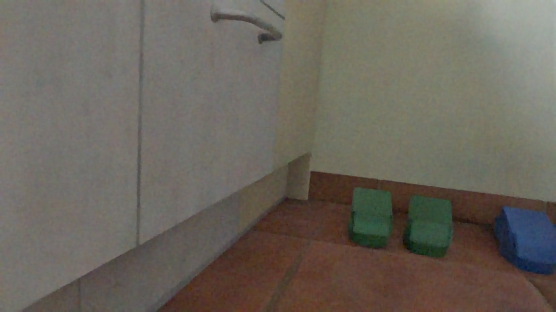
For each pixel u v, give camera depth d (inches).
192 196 17.31
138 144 13.26
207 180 18.60
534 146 38.77
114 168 12.02
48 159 9.61
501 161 39.74
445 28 39.32
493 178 40.17
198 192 17.83
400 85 41.23
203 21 16.28
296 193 45.05
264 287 23.75
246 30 20.96
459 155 40.70
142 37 12.64
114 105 11.67
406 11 40.04
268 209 38.70
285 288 23.87
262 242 30.99
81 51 10.19
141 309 18.99
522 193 39.66
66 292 14.11
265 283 24.27
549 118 38.08
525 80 38.14
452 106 40.20
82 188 10.83
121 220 12.67
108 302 16.48
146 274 19.04
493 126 39.47
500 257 32.16
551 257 29.07
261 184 35.65
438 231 30.95
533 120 38.46
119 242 12.71
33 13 8.74
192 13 15.35
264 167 27.30
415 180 42.23
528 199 39.33
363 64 41.90
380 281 25.88
